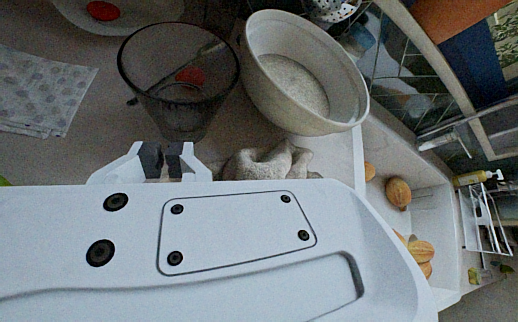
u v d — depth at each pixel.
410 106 0.428
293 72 0.253
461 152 0.539
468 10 0.203
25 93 0.130
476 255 0.664
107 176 0.063
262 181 0.072
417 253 0.560
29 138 0.127
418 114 0.446
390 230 0.058
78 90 0.158
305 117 0.167
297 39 0.247
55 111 0.141
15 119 0.122
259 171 0.161
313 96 0.259
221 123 0.230
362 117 0.202
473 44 0.347
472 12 0.204
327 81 0.281
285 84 0.231
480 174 0.536
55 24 0.160
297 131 0.206
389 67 0.340
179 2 0.235
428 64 0.298
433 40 0.262
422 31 0.246
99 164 0.158
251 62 0.155
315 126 0.178
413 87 0.368
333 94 0.279
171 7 0.228
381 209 0.649
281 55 0.264
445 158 0.609
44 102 0.137
